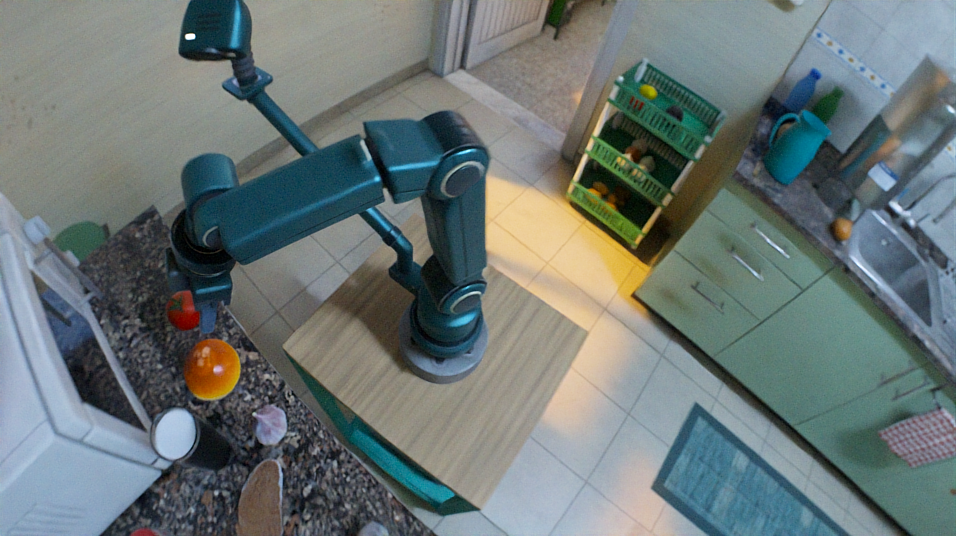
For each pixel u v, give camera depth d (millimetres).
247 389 617
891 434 1133
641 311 1889
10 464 263
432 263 536
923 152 820
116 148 1262
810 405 1435
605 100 1959
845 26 1056
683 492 1468
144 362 596
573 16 3427
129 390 532
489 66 2725
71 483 339
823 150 1366
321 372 664
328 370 668
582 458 1499
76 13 859
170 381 592
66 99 986
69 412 313
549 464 1471
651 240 2136
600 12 3604
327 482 570
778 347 1412
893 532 1423
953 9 763
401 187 317
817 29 1133
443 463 623
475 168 340
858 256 1072
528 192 2154
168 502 496
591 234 2079
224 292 365
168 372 599
